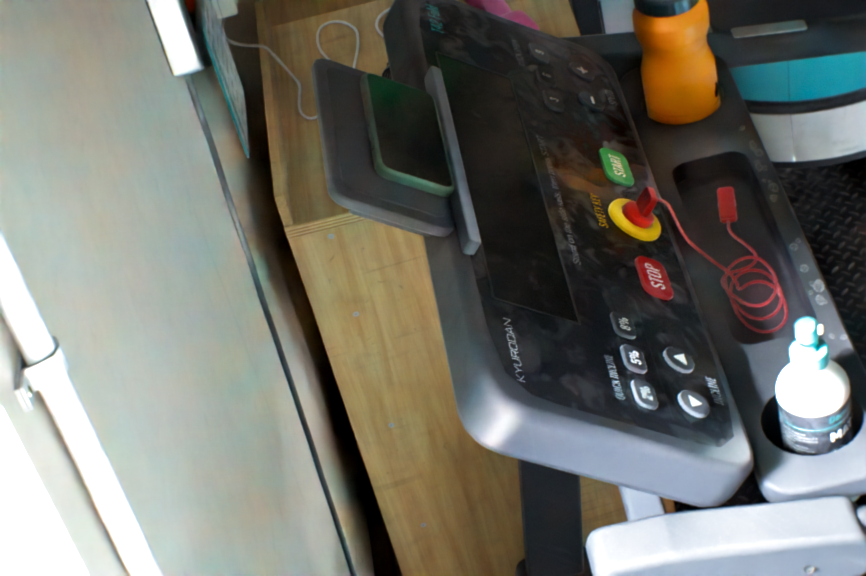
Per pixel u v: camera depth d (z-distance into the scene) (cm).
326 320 230.8
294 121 236.3
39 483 105.9
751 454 148.2
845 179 341.8
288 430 215.3
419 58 173.1
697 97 184.6
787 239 170.0
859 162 344.5
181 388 155.8
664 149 183.4
